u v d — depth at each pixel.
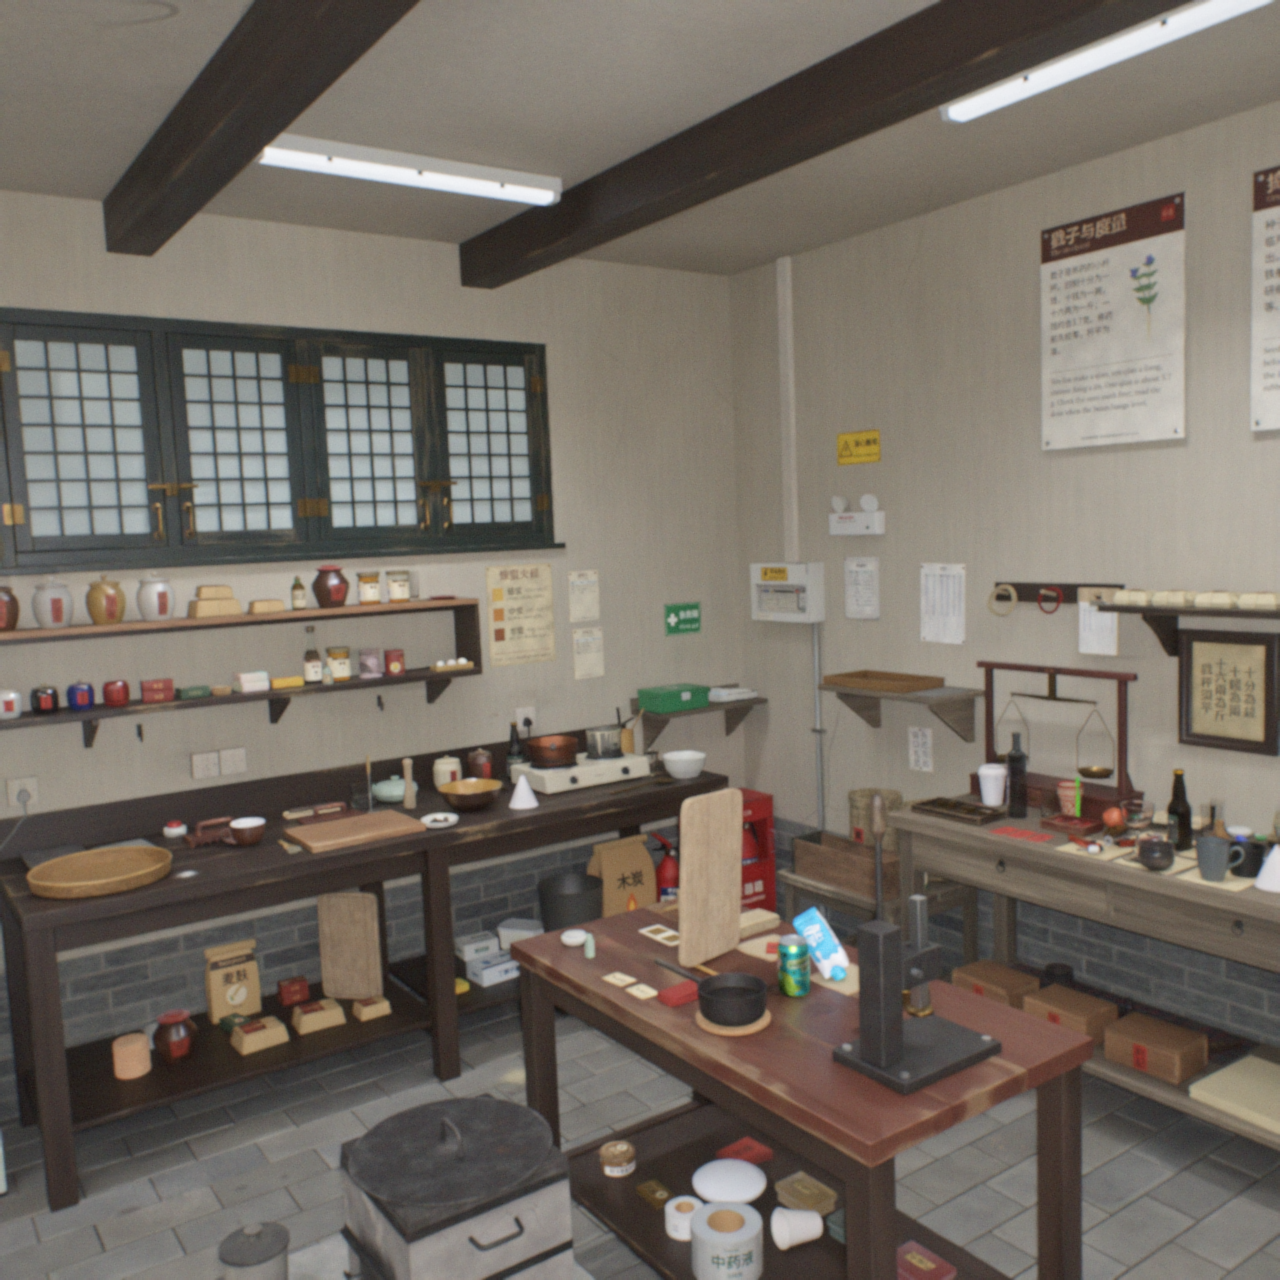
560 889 4.448
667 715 4.834
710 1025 2.277
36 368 3.620
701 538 5.156
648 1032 2.343
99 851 3.522
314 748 4.190
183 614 3.903
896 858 4.163
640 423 4.932
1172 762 3.635
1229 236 3.345
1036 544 3.973
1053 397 3.835
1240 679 3.427
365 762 4.296
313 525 4.149
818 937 2.494
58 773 3.709
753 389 5.096
